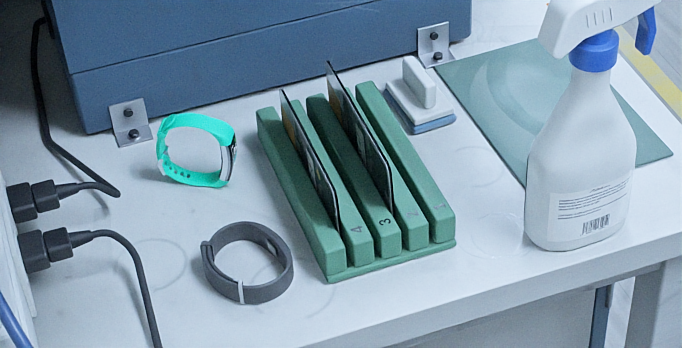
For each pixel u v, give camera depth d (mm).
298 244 975
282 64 1098
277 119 1035
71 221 1005
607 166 908
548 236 944
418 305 924
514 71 1118
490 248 964
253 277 951
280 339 905
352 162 992
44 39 1190
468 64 1128
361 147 985
